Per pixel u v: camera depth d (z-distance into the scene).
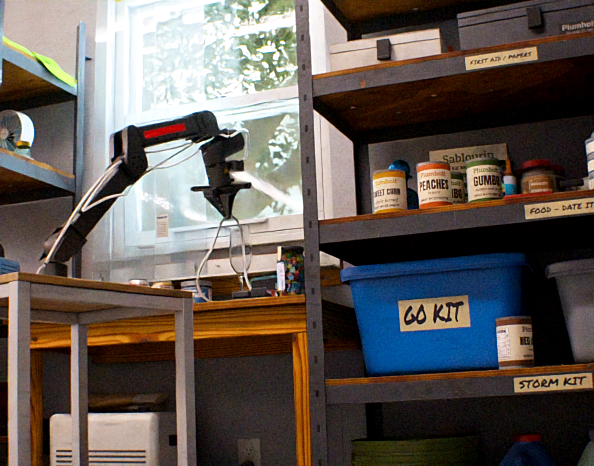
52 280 1.708
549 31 2.026
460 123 2.469
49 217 2.971
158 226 2.713
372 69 2.100
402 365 2.068
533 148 2.442
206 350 2.640
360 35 2.625
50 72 2.781
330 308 2.277
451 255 2.416
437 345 2.044
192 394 1.951
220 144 2.280
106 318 2.129
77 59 2.977
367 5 2.523
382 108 2.380
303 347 2.124
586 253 2.344
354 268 2.102
